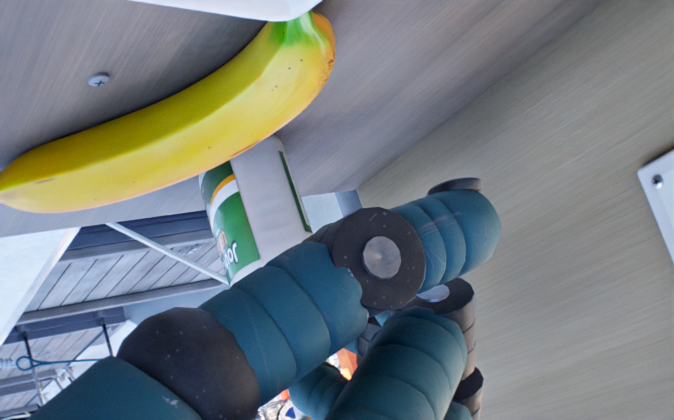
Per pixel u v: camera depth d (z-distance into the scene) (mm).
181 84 395
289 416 5218
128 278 4194
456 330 146
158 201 544
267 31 354
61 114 381
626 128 460
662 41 433
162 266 4184
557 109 500
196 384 112
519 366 551
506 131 536
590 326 498
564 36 487
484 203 145
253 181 469
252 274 128
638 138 455
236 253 468
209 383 113
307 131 511
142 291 4556
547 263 521
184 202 563
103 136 393
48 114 377
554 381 527
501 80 534
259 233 461
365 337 190
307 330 123
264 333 120
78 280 3929
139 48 349
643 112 449
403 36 423
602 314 490
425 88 504
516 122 528
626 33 451
